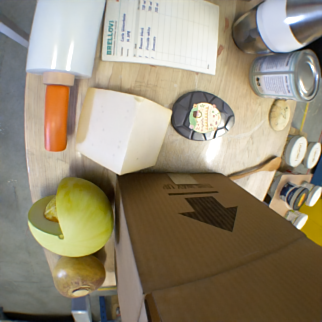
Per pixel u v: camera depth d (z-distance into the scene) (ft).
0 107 2.773
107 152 0.713
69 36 0.478
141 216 0.652
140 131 0.702
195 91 0.951
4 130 2.972
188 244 0.532
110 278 1.420
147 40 0.778
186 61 0.876
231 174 1.315
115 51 0.761
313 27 0.446
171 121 1.002
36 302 5.316
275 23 0.553
